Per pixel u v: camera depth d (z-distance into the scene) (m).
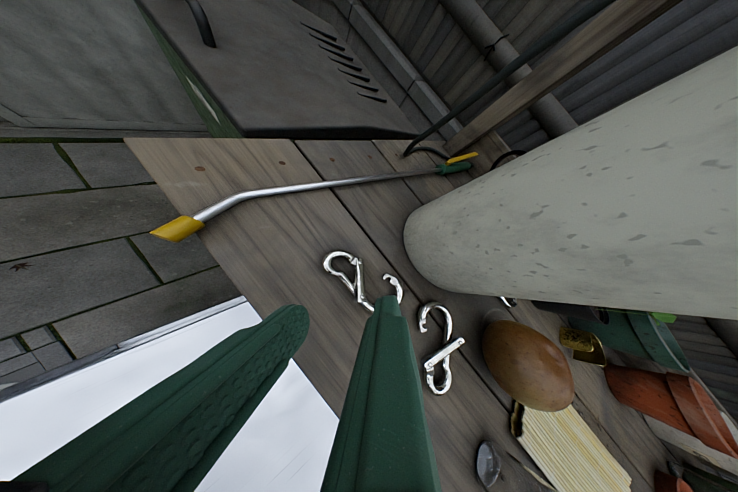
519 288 0.130
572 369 0.287
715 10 0.247
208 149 0.151
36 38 0.480
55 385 0.126
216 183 0.144
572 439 0.211
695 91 0.067
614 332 0.295
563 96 0.379
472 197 0.143
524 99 0.274
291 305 0.091
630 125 0.079
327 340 0.136
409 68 0.525
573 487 0.182
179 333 0.163
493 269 0.131
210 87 0.206
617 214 0.076
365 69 0.426
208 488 0.138
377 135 0.345
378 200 0.228
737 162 0.056
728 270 0.062
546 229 0.097
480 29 0.397
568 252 0.093
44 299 0.517
